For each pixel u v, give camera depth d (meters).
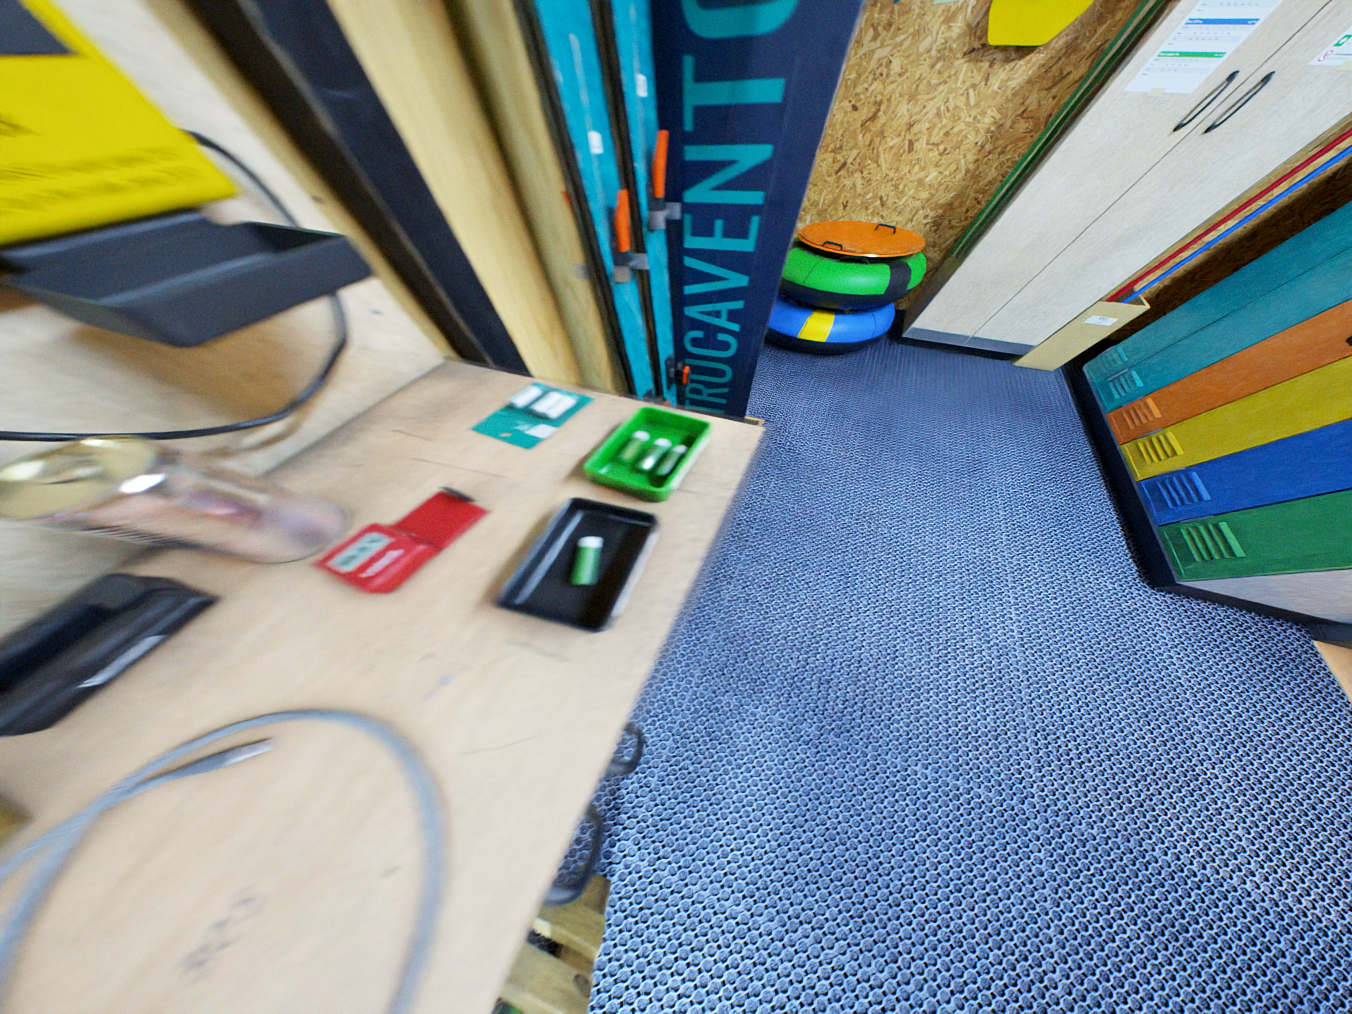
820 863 0.736
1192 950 0.664
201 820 0.160
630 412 0.341
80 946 0.137
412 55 0.274
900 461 1.452
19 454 0.187
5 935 0.136
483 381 0.370
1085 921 0.685
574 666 0.201
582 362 0.692
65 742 0.177
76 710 0.186
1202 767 0.835
